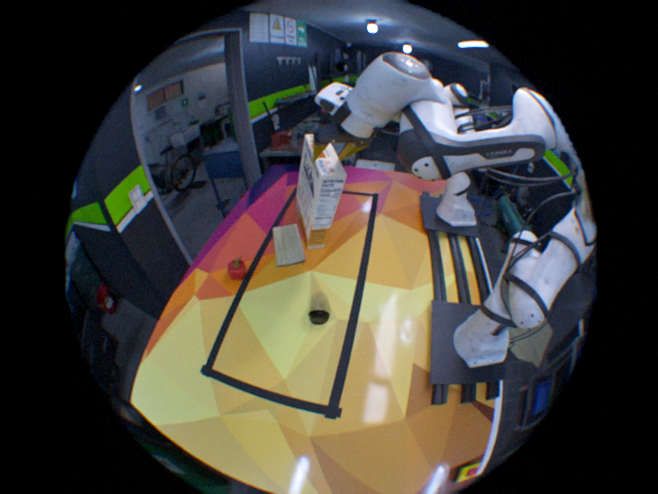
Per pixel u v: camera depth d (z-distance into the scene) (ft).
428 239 3.250
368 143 1.503
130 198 2.182
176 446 2.590
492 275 6.012
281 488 1.162
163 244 3.082
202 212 8.901
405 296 2.642
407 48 9.064
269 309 2.594
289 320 2.493
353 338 2.323
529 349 4.083
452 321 2.199
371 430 1.640
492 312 1.472
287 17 3.853
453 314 2.255
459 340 1.948
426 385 1.896
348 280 2.843
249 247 3.311
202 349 2.212
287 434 1.629
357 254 3.132
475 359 1.831
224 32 2.305
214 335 2.346
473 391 1.642
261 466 1.345
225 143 6.522
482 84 11.113
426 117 0.869
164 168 11.588
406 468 1.287
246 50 3.360
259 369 2.096
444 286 2.542
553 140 0.500
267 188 4.473
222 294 2.745
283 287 2.804
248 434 1.594
